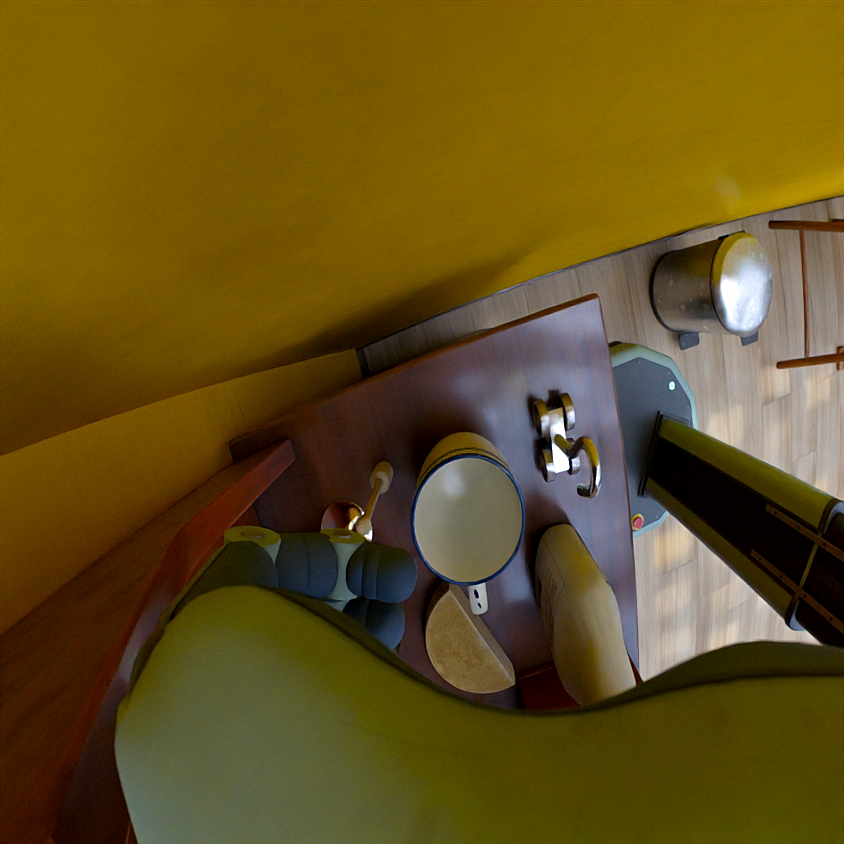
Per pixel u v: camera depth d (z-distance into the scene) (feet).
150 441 0.943
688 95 0.318
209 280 0.400
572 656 0.871
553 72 0.249
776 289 3.588
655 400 3.220
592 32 0.203
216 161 0.210
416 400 1.171
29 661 0.258
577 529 1.234
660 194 0.909
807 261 3.455
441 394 1.163
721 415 3.982
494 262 1.370
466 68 0.222
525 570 1.274
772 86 0.296
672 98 0.323
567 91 0.284
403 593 0.268
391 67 0.198
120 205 0.188
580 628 0.854
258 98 0.176
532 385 1.143
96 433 0.748
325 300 0.852
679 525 4.311
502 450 1.190
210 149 0.195
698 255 2.864
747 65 0.252
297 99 0.193
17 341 0.233
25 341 0.243
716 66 0.256
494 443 1.186
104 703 0.188
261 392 1.705
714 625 4.623
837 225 2.510
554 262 2.351
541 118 0.329
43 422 0.487
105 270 0.243
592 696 0.752
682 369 3.907
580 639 0.844
